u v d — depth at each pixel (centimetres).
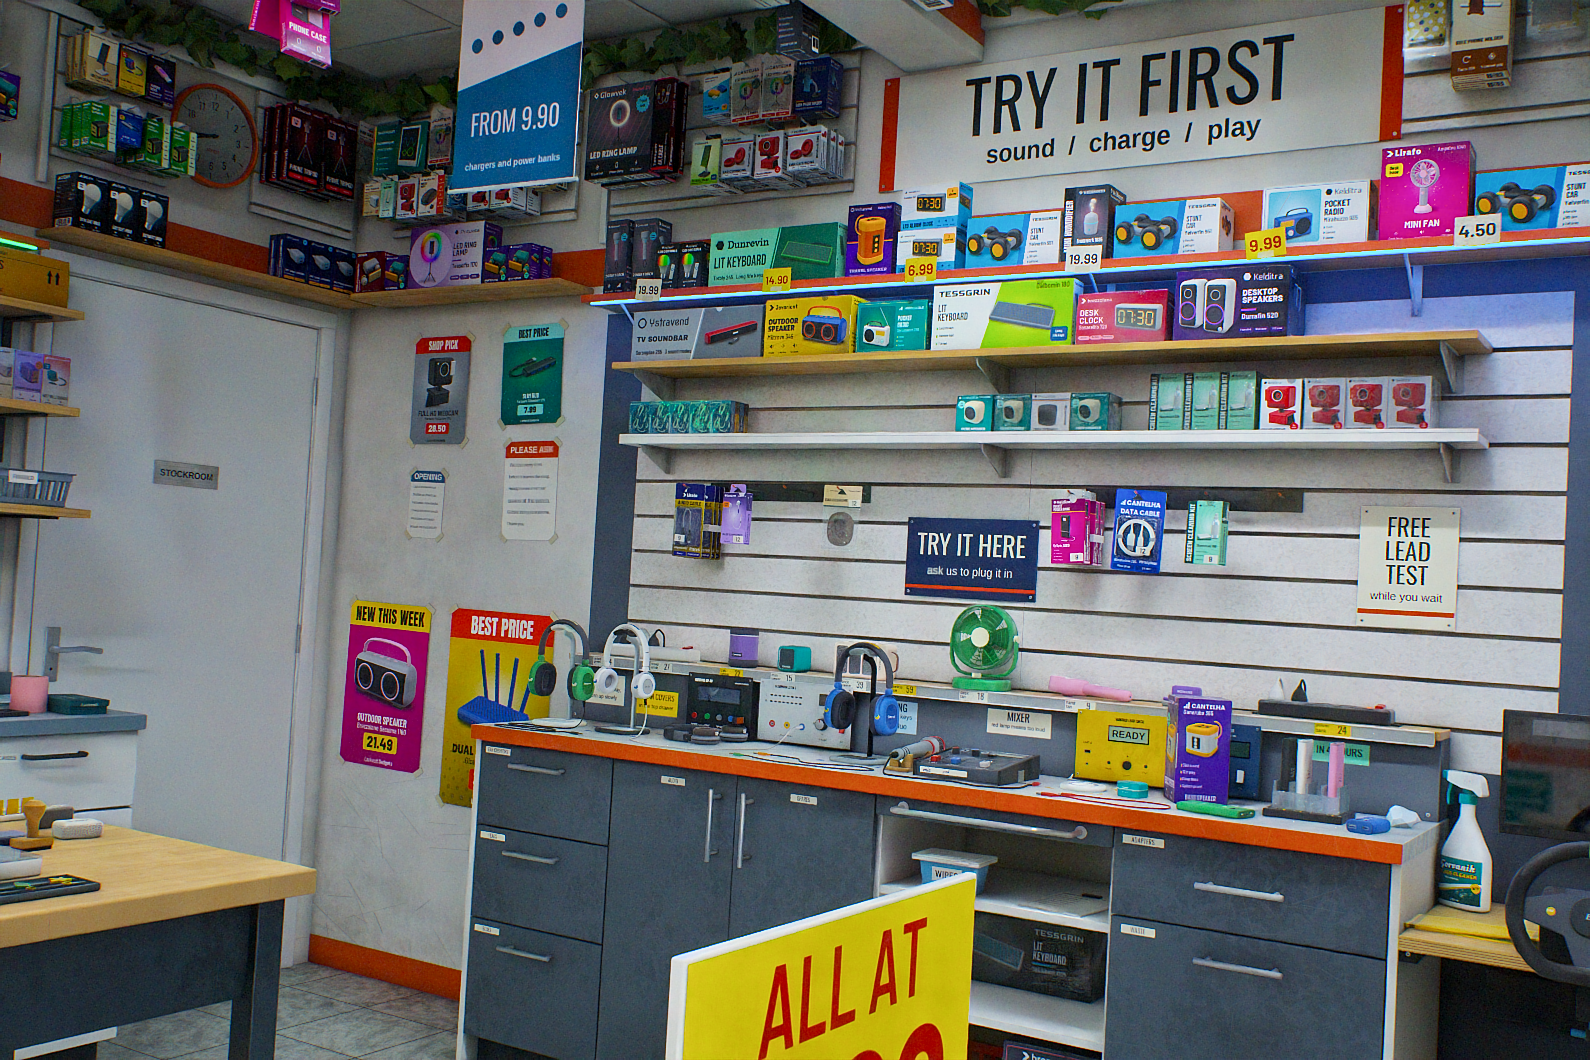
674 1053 45.0
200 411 458.4
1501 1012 303.9
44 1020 182.1
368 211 481.9
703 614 423.9
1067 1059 317.3
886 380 397.7
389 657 487.0
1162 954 302.1
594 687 411.0
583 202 455.8
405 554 486.3
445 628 475.3
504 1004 391.0
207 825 464.9
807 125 413.1
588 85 450.3
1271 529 343.2
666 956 365.2
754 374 415.4
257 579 477.7
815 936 51.3
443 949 467.8
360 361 502.5
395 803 482.2
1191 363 355.1
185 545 455.4
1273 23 349.1
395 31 458.8
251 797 478.2
